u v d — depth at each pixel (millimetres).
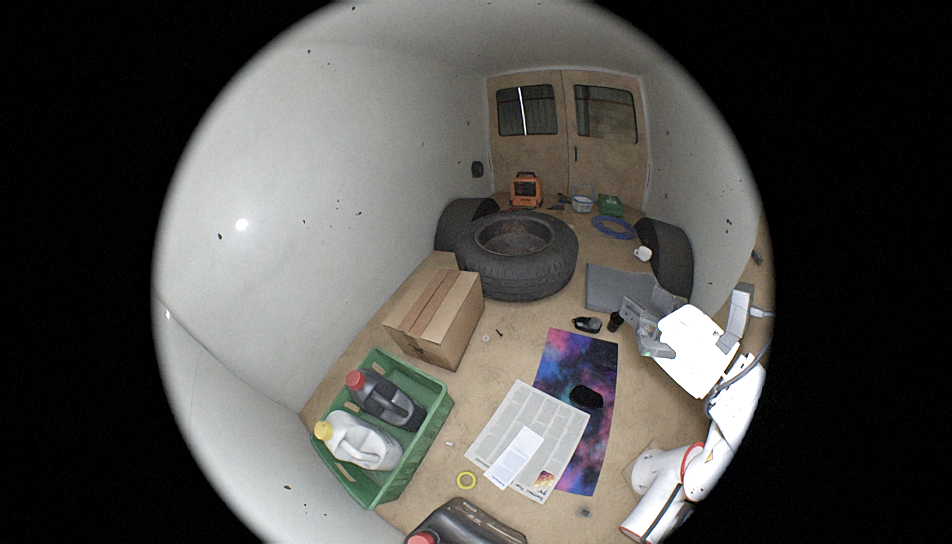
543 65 829
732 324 56
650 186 1082
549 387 562
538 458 412
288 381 597
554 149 1419
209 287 263
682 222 675
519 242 1108
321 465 394
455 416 562
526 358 659
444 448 489
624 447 341
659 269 704
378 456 385
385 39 348
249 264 403
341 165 617
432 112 926
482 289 857
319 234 656
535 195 1504
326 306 763
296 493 191
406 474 393
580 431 431
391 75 555
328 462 348
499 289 790
